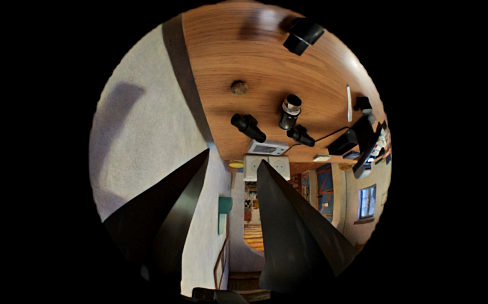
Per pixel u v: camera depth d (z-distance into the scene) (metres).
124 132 0.095
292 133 0.258
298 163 3.808
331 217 2.982
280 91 0.195
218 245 0.835
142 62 0.081
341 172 2.699
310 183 4.403
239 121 0.226
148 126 0.149
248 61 0.142
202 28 0.078
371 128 0.164
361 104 0.129
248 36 0.098
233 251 2.105
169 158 0.229
